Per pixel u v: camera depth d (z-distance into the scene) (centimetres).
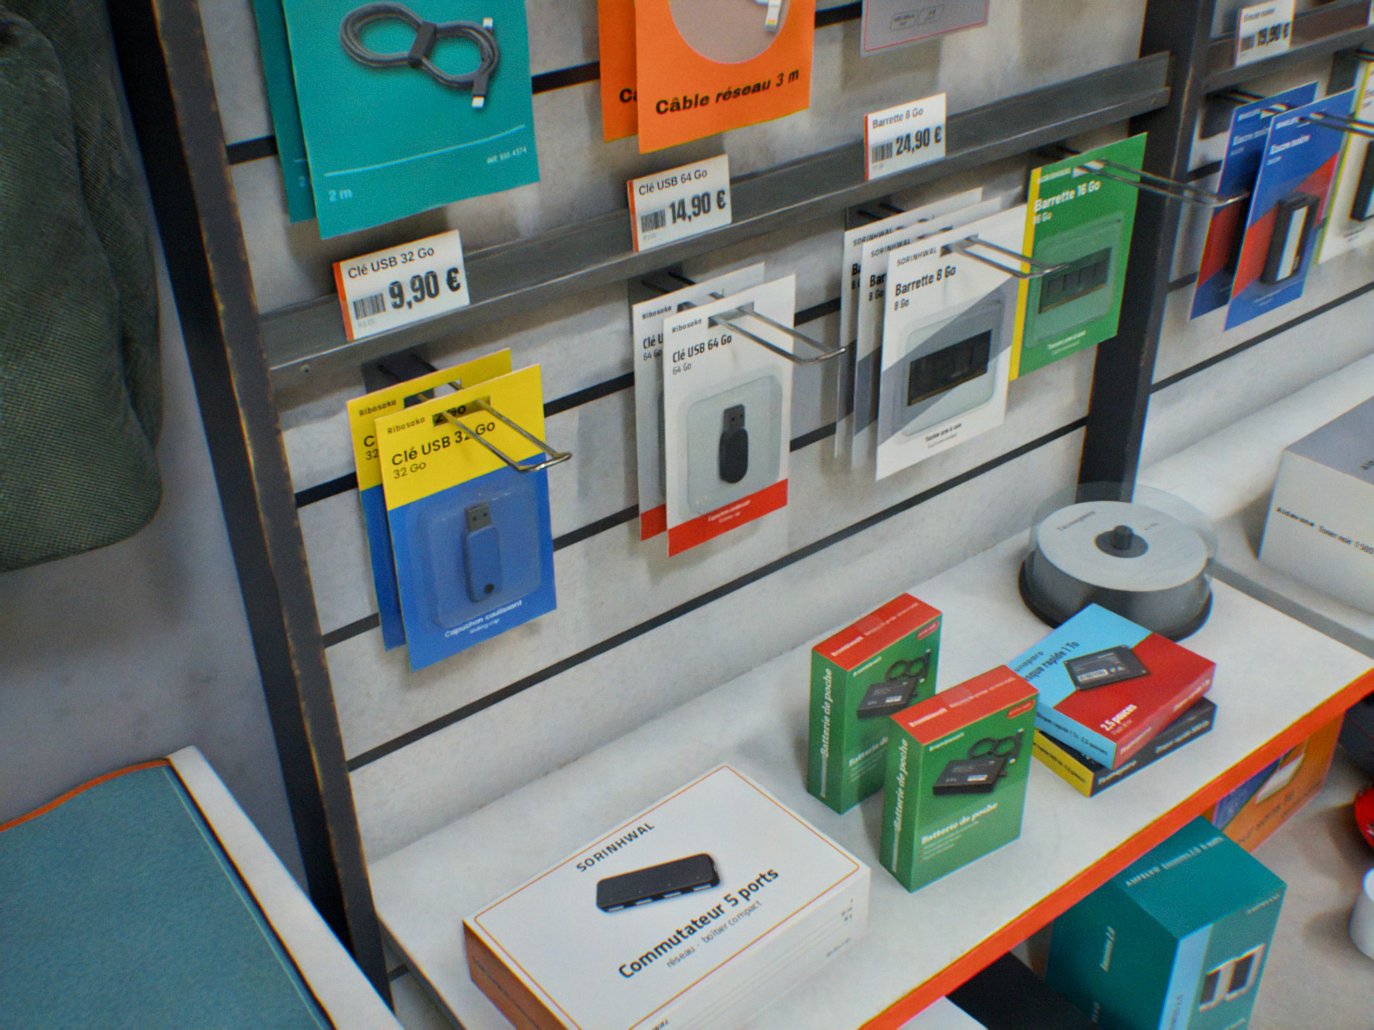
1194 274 116.5
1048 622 106.2
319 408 72.7
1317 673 100.8
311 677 74.2
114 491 51.5
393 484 69.1
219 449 70.3
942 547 111.1
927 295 85.5
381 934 91.5
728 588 97.8
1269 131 100.7
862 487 102.0
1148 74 97.8
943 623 107.0
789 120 83.6
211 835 72.9
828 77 84.0
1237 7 105.1
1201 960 108.8
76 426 49.4
